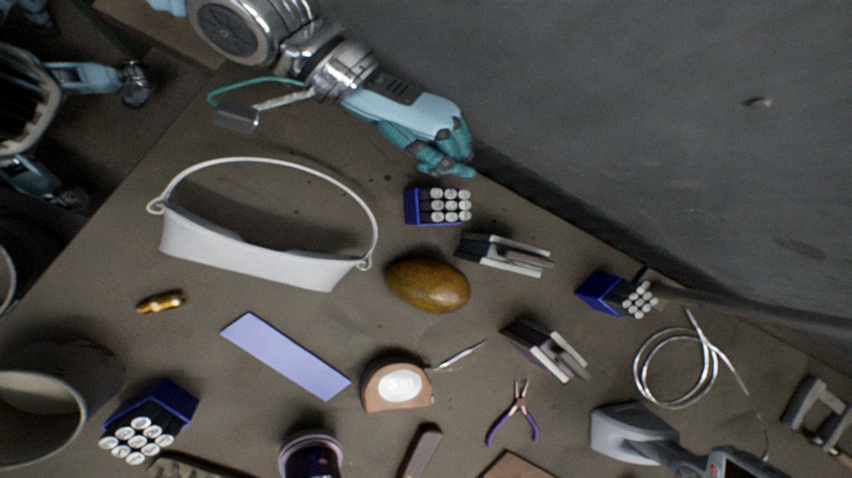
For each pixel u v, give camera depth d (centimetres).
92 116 106.4
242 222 42.3
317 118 43.2
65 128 105.0
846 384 79.5
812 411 77.2
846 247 45.9
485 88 44.8
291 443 42.9
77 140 106.1
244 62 30.6
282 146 42.5
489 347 53.4
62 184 106.4
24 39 100.2
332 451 42.8
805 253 51.7
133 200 39.1
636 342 61.2
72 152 106.1
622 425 56.5
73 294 38.6
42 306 38.0
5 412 36.7
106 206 38.5
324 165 44.0
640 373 62.3
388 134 32.5
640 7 26.5
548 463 59.1
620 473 63.8
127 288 39.9
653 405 64.1
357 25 43.1
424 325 50.2
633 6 26.7
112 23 84.1
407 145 32.7
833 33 23.0
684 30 26.8
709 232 57.9
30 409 38.3
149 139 111.0
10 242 63.3
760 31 24.7
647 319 61.3
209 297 42.3
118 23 82.3
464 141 34.3
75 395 32.1
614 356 60.3
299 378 45.6
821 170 34.8
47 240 76.0
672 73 31.0
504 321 53.6
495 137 56.6
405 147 32.9
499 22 33.5
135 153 110.4
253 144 41.6
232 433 44.8
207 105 39.9
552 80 38.2
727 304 48.4
